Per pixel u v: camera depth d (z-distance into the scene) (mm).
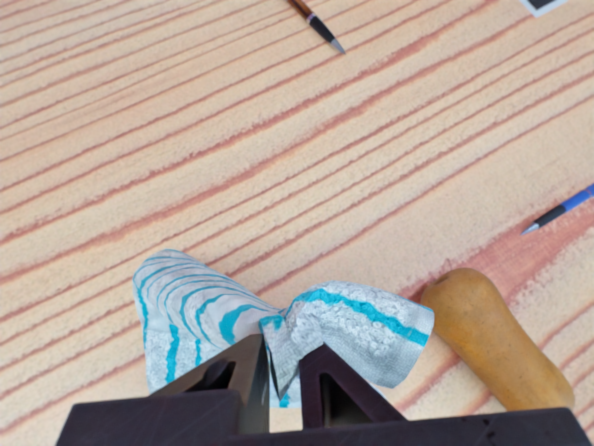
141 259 348
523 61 447
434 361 343
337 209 376
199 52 415
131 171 370
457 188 393
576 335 360
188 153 381
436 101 422
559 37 462
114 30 414
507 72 441
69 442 72
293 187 379
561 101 435
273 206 372
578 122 429
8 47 398
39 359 318
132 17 421
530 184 402
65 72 395
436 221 381
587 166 414
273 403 318
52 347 321
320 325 129
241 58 417
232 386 92
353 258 364
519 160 409
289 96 408
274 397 318
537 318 362
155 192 366
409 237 374
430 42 444
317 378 108
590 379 349
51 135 374
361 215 377
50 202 356
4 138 370
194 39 419
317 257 361
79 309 331
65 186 361
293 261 358
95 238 350
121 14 421
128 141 379
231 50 419
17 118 376
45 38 405
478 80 434
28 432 302
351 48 433
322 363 112
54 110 382
